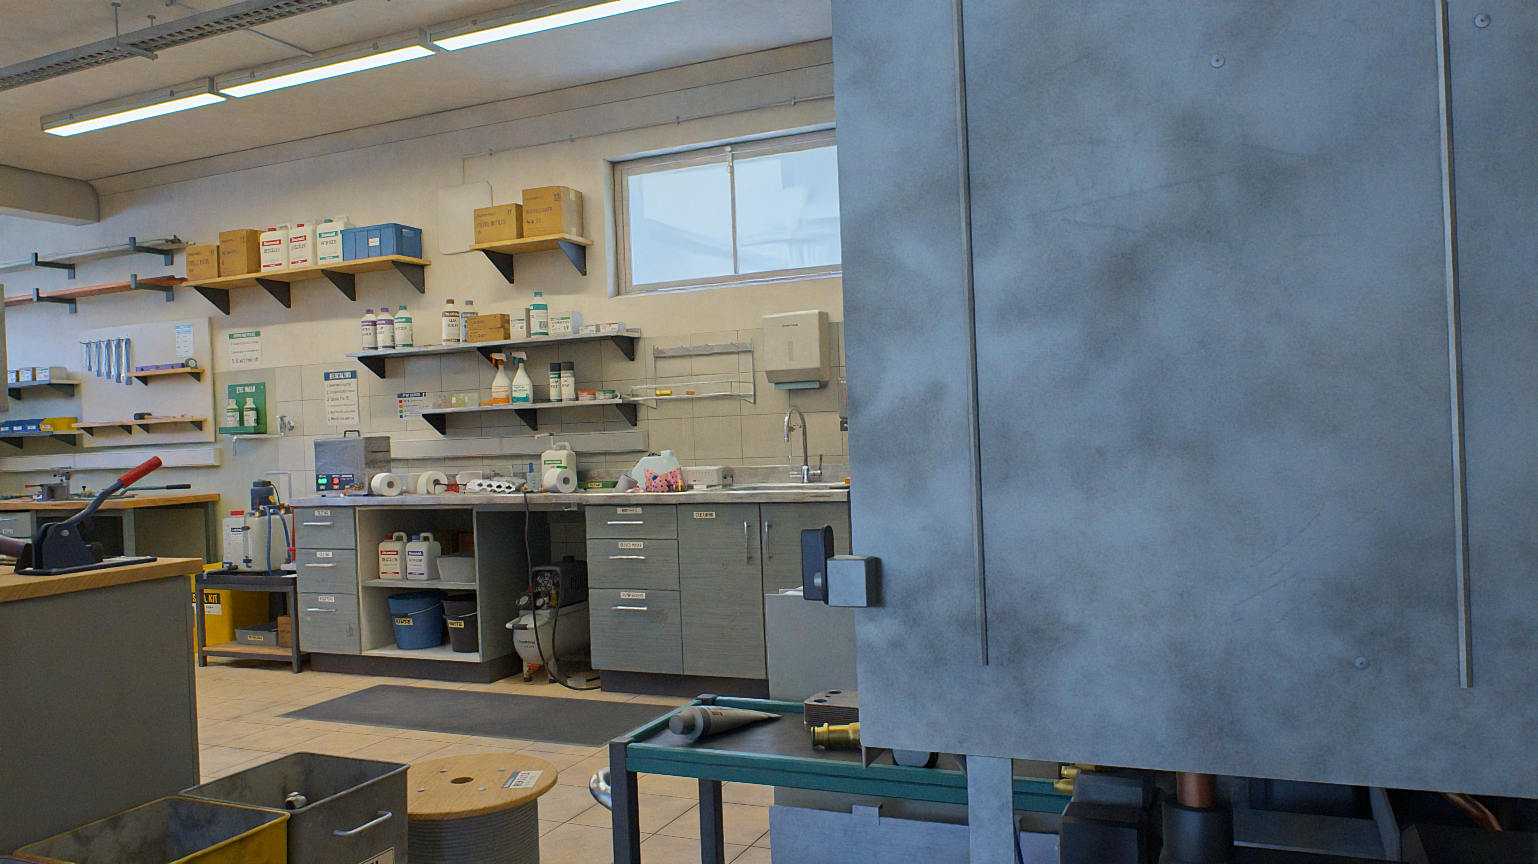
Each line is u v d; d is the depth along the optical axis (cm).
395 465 603.6
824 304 502.9
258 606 628.0
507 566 530.6
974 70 52.7
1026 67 51.8
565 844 307.6
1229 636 48.8
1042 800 97.1
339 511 541.2
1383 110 45.9
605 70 522.6
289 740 428.2
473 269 580.7
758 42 493.1
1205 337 48.9
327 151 617.8
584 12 431.1
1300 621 47.6
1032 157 51.7
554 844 307.9
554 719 443.8
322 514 545.6
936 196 53.6
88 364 698.7
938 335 53.7
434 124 585.3
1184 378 49.3
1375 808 67.8
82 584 212.8
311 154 622.6
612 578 479.8
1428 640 45.7
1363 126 46.2
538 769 277.8
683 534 465.4
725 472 501.4
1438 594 45.5
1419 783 45.9
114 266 691.5
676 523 466.7
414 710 467.6
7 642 200.5
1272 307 47.8
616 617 479.4
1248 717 48.5
